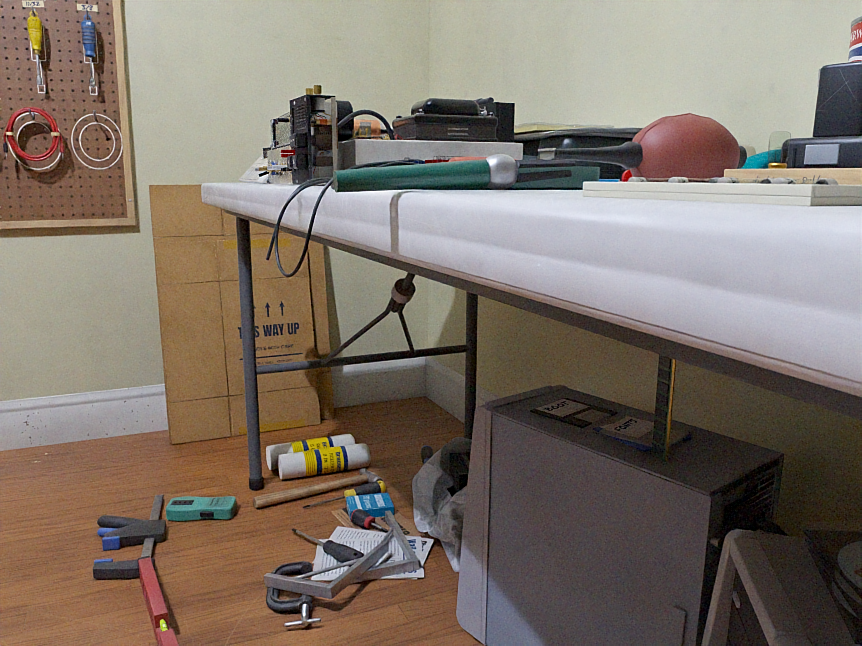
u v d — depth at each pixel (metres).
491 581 1.076
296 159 0.770
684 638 0.803
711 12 1.156
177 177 1.978
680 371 1.294
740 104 1.118
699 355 0.276
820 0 0.972
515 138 1.305
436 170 0.447
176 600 1.232
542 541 0.975
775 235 0.187
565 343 1.636
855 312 0.167
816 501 1.045
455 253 0.370
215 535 1.463
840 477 1.005
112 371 2.004
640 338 0.308
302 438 2.018
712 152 0.408
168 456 1.881
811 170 0.313
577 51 1.503
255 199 0.914
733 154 0.417
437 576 1.315
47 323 1.911
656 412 0.847
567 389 1.133
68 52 1.793
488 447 1.039
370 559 1.298
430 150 0.840
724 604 0.674
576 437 0.922
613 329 0.325
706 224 0.210
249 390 1.626
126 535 1.410
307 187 0.681
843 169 0.298
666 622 0.821
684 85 1.227
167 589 1.266
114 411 2.011
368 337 2.307
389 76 2.172
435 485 1.580
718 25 1.145
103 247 1.933
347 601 1.235
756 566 0.606
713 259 0.207
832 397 0.223
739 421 1.173
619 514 0.860
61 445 1.951
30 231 1.852
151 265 1.993
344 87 2.122
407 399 2.379
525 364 1.811
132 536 1.411
